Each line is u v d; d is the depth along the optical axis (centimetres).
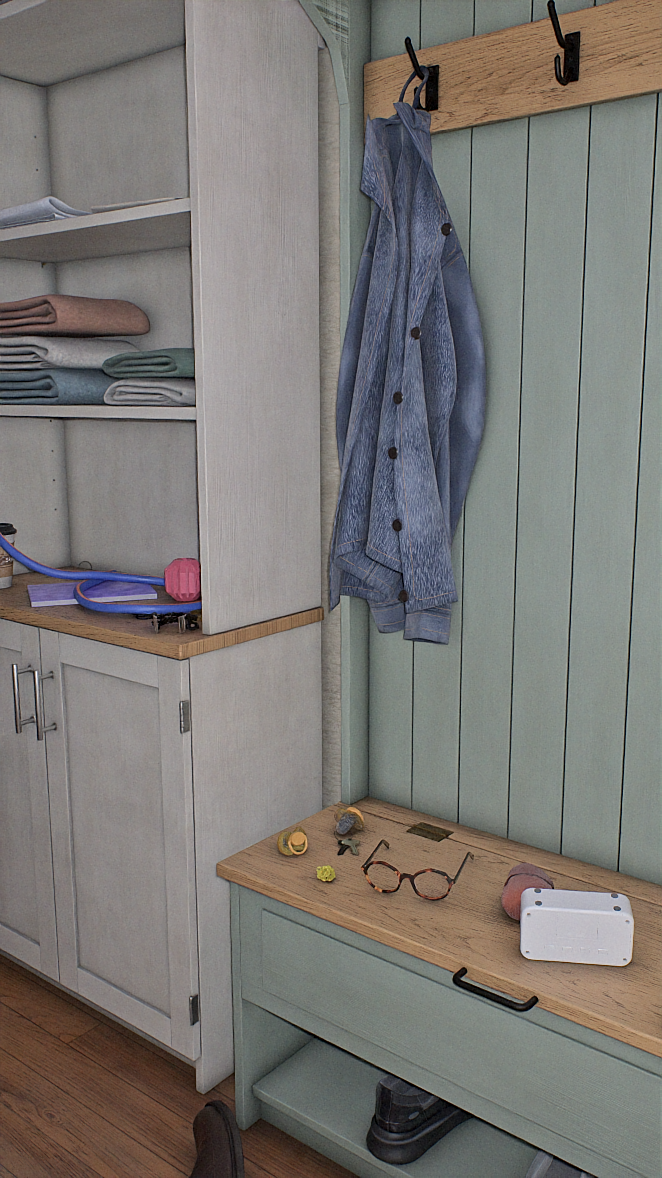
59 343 185.5
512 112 144.8
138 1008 179.9
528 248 148.2
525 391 151.8
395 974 140.0
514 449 154.4
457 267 152.4
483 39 145.9
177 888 168.0
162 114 190.7
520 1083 129.4
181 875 166.8
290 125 164.6
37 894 195.1
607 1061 120.9
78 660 176.0
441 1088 138.3
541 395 150.3
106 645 170.5
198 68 148.4
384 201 144.9
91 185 205.9
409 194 149.3
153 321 200.4
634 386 141.3
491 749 164.9
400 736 176.3
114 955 183.3
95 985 187.3
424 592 151.2
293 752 183.3
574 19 137.3
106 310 190.7
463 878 152.1
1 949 218.2
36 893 196.6
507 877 152.4
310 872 154.2
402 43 156.2
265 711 176.1
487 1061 132.2
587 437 146.7
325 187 173.3
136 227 168.9
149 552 211.3
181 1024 172.7
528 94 142.9
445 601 153.1
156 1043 188.0
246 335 162.2
